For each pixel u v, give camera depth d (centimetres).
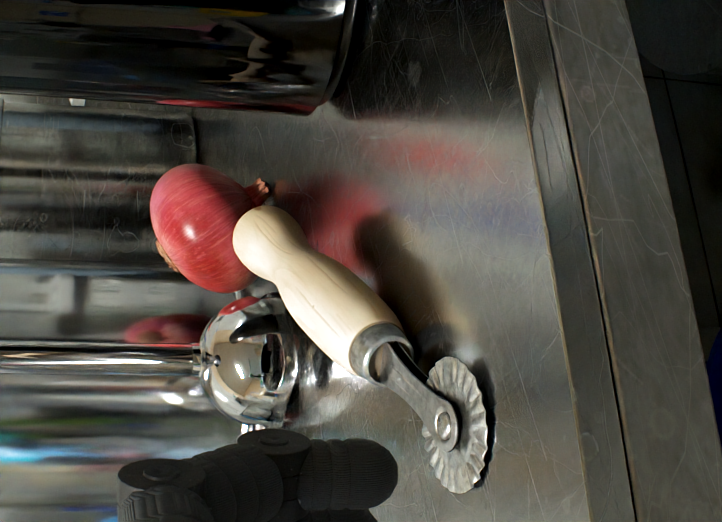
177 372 54.9
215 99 46.7
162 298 65.3
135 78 44.7
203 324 64.7
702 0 88.2
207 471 20.0
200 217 57.3
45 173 81.9
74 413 60.8
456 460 33.5
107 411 61.3
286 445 21.5
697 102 127.6
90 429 61.0
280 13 43.8
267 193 60.7
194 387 62.9
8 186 81.2
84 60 43.4
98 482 61.8
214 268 58.1
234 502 20.0
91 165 83.0
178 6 42.7
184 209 57.5
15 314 61.9
